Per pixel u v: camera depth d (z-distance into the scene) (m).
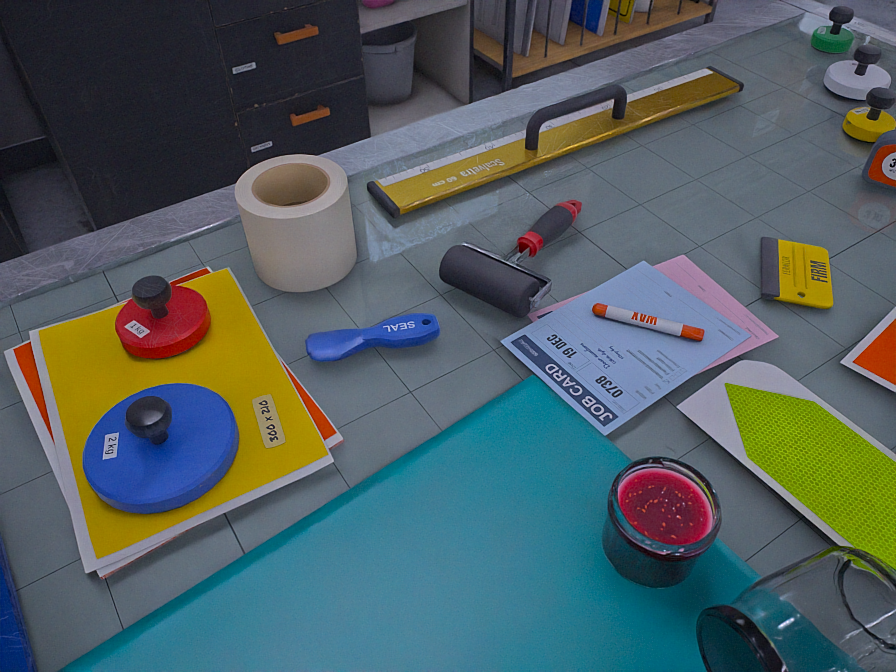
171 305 0.729
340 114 2.404
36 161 2.566
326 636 0.527
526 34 2.862
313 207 0.723
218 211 0.887
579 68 1.144
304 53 2.200
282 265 0.757
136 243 0.845
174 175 2.205
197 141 2.180
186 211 0.888
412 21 2.814
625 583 0.554
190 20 1.957
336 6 2.166
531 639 0.525
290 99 2.268
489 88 2.963
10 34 1.746
